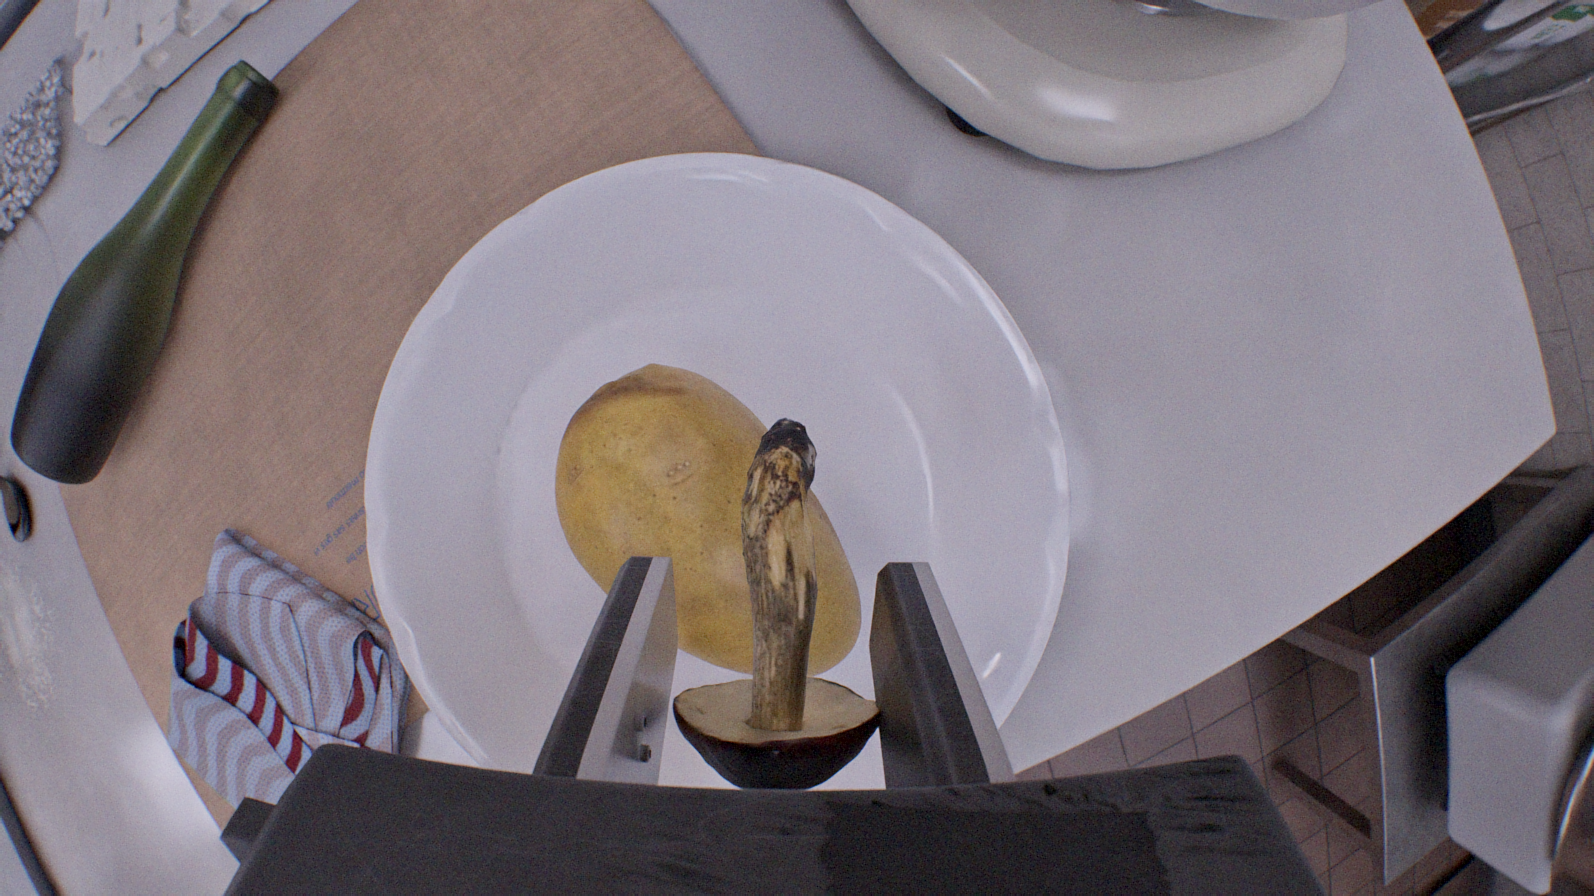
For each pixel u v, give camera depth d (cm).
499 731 20.9
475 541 22.1
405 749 24.6
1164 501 23.6
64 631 25.1
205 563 24.1
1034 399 19.6
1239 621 23.7
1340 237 23.0
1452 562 111.7
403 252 23.4
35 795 25.9
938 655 9.0
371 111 23.2
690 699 11.4
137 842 25.5
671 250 20.8
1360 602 112.6
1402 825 74.1
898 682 9.2
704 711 11.0
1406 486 23.3
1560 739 46.2
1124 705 23.9
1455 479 23.2
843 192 18.9
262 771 22.4
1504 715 55.8
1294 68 19.4
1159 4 18.9
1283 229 23.1
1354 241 23.0
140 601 24.4
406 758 5.2
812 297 21.8
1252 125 20.3
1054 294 23.4
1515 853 52.7
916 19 20.1
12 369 24.6
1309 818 114.6
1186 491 23.6
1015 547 20.8
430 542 20.9
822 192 19.0
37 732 25.6
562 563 23.1
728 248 20.8
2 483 24.1
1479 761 61.0
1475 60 48.3
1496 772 57.5
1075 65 19.5
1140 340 23.4
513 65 23.0
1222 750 114.4
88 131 22.1
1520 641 60.9
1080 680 23.9
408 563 20.3
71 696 25.3
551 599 23.2
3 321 24.5
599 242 20.1
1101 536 23.7
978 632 21.4
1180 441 23.5
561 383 22.5
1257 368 23.3
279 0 23.5
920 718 7.9
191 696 21.1
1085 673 23.9
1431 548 111.8
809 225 19.8
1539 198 67.8
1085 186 23.2
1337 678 113.3
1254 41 19.3
